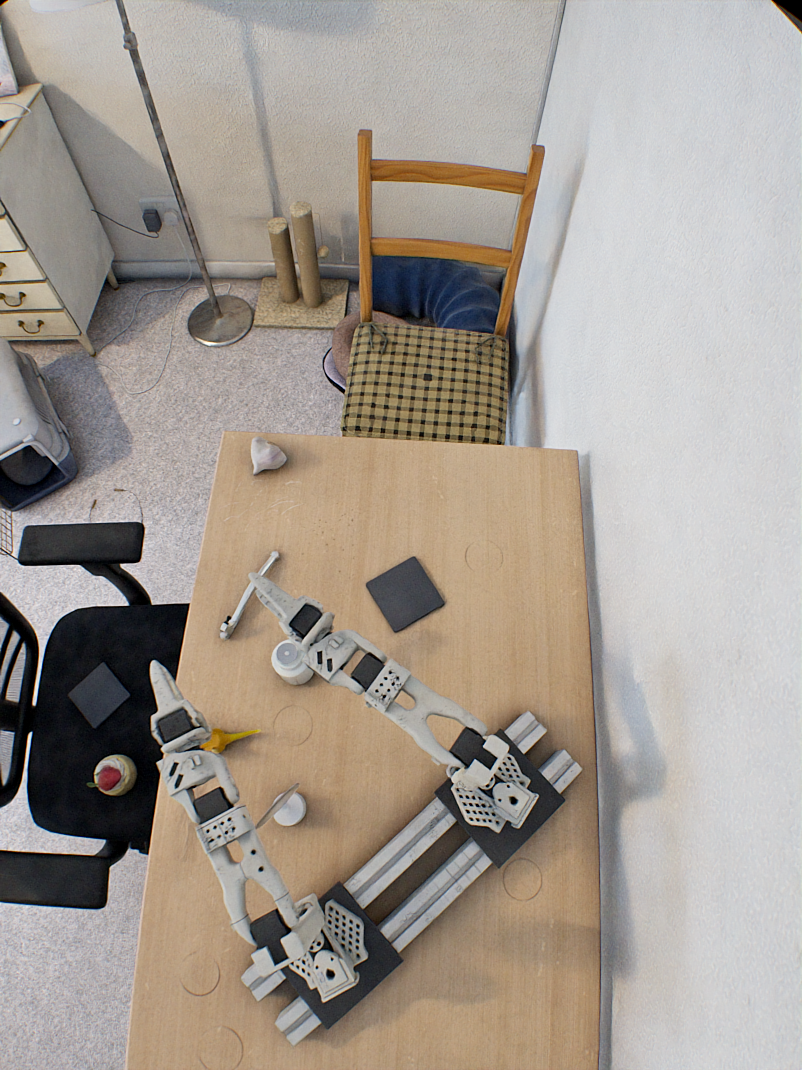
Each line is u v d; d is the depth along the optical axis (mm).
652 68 779
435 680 926
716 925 545
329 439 1085
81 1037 1324
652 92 786
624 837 804
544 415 1451
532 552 1006
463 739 615
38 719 1178
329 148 1718
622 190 928
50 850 1491
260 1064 732
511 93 1521
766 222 522
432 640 950
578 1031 748
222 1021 751
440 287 1937
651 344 811
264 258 2138
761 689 519
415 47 1421
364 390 1443
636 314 869
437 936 796
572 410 1205
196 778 592
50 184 1628
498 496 1044
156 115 1398
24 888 859
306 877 823
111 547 1070
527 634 954
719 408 620
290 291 2088
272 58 1460
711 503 633
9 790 1093
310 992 730
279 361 2069
